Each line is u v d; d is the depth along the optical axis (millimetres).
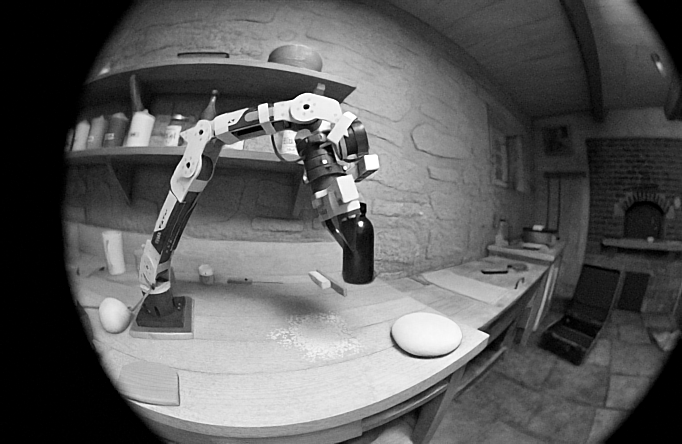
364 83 965
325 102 313
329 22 820
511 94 2099
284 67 520
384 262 1085
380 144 1043
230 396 151
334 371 294
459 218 1403
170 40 333
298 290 649
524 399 652
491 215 1697
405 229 1141
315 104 309
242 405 145
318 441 168
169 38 323
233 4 485
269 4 601
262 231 750
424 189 1220
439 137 1274
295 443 145
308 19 752
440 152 1277
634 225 1173
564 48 943
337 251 892
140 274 195
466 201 1458
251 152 499
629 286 1032
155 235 221
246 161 532
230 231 671
